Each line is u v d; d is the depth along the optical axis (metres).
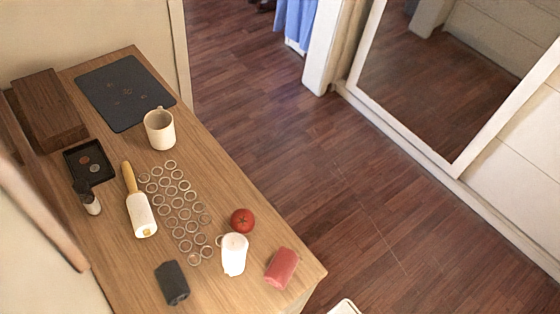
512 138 1.763
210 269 0.910
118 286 0.870
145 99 1.211
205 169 1.077
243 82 2.590
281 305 0.873
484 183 1.999
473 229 2.051
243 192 1.042
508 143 1.790
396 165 2.269
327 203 2.078
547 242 1.864
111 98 1.203
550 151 1.652
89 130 1.127
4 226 0.361
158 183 1.039
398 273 1.873
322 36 2.252
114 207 0.986
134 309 0.844
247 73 2.646
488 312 1.794
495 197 1.985
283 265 0.872
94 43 1.284
